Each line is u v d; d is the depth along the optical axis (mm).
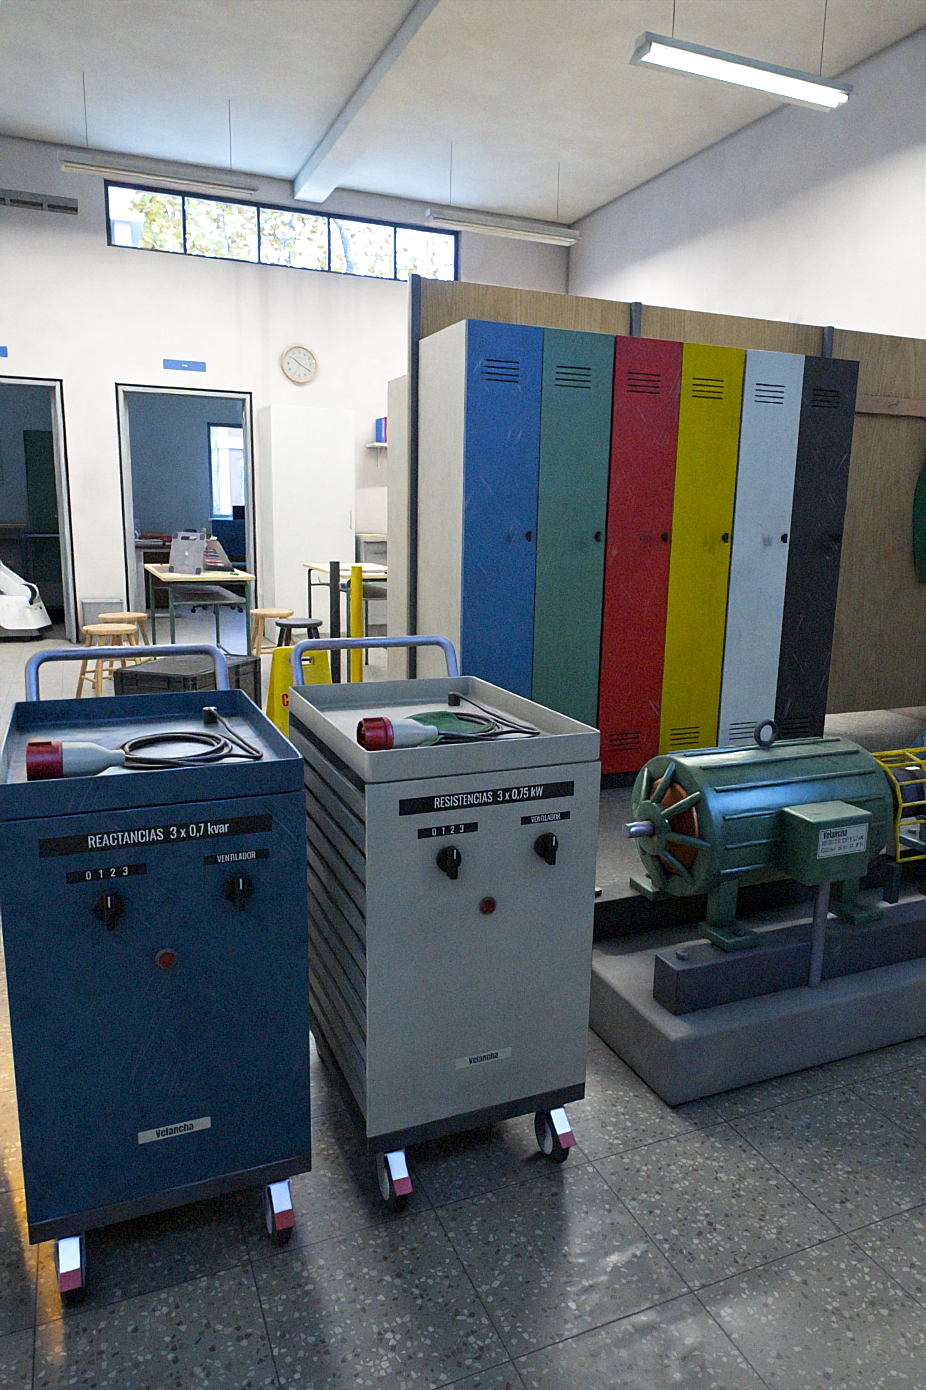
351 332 8041
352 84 5869
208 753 1453
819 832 1851
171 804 1245
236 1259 1414
